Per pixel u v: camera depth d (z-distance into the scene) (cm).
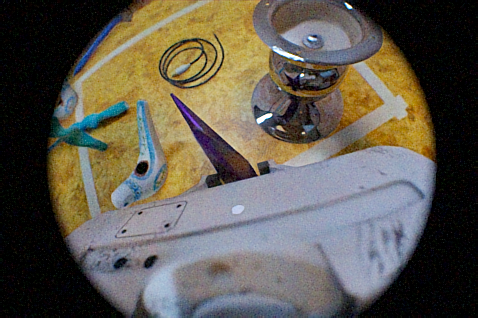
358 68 28.1
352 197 6.2
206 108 30.3
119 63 37.3
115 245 6.8
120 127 32.3
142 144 24.5
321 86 17.3
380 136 24.9
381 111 25.7
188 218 7.4
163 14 39.8
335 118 25.9
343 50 12.5
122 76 35.9
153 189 25.6
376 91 26.6
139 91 33.8
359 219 5.2
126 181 23.0
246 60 31.7
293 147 26.5
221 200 8.2
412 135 24.1
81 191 30.3
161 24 38.6
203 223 6.8
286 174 9.0
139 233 7.2
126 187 22.1
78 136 25.4
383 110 25.7
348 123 26.1
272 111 26.9
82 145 26.2
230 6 36.6
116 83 35.7
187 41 34.6
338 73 16.7
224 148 9.4
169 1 41.3
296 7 16.4
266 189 8.1
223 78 31.4
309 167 9.0
